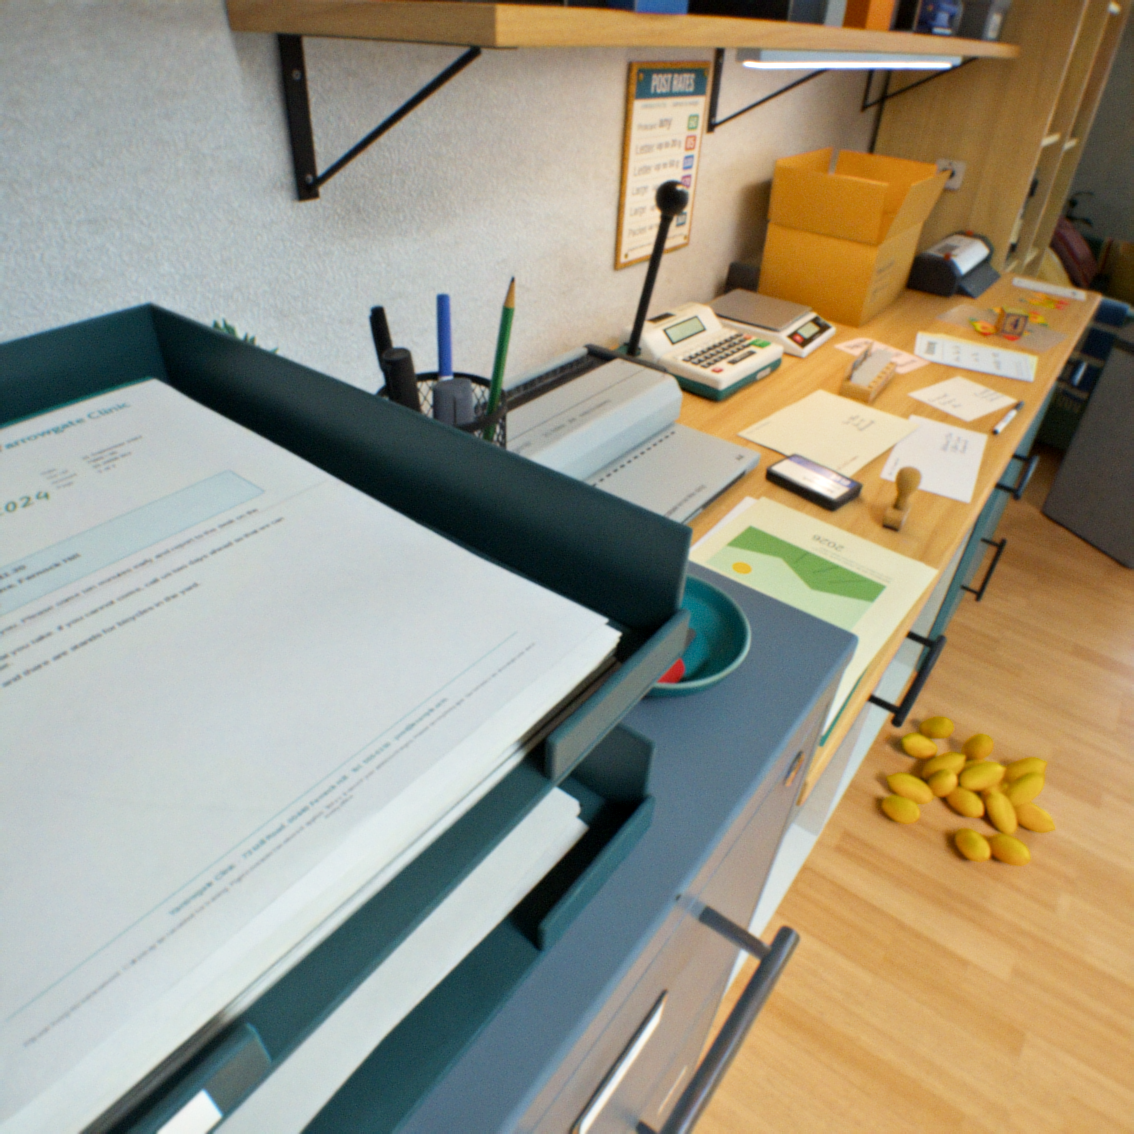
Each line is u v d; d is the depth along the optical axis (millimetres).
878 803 1607
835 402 1134
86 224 599
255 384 375
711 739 390
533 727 242
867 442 1033
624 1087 441
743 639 418
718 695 415
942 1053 1208
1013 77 1661
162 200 639
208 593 270
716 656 429
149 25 575
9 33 506
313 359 833
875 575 792
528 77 916
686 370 1123
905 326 1444
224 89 642
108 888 177
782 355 1286
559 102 976
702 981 536
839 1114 1133
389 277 872
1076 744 1757
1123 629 2106
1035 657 1997
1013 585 2250
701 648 437
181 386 424
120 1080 148
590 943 302
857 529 867
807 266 1416
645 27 591
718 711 406
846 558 814
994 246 1843
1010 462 1482
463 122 866
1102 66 2181
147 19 572
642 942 304
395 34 525
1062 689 1904
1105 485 2346
